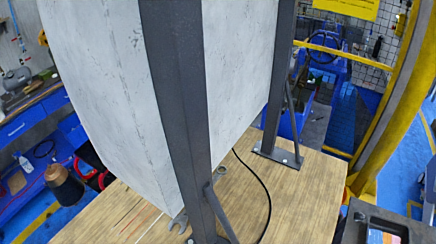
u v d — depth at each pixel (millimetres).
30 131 1724
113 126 248
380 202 1375
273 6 417
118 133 251
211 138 364
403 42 918
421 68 768
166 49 164
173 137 236
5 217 1090
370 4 932
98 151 382
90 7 140
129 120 209
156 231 527
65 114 2065
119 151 291
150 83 201
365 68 1527
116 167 361
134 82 183
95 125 296
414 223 504
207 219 368
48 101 1292
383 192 1443
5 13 1123
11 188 1315
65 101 1424
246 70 400
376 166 1217
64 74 265
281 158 719
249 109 491
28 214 1324
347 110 2401
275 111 618
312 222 528
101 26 146
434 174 1161
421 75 779
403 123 964
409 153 1750
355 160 1566
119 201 599
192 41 172
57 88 1295
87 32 163
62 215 1370
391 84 1097
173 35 152
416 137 1934
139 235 515
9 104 1178
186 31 161
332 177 645
